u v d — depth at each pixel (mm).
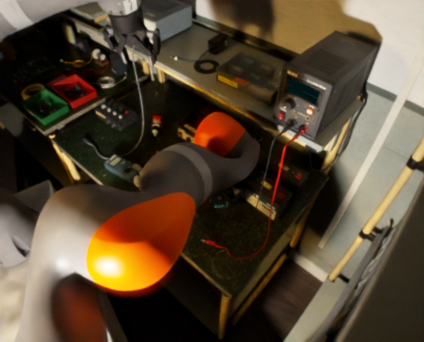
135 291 1593
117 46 783
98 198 439
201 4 1141
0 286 977
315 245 1508
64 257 427
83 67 1596
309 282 1624
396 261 226
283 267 1679
